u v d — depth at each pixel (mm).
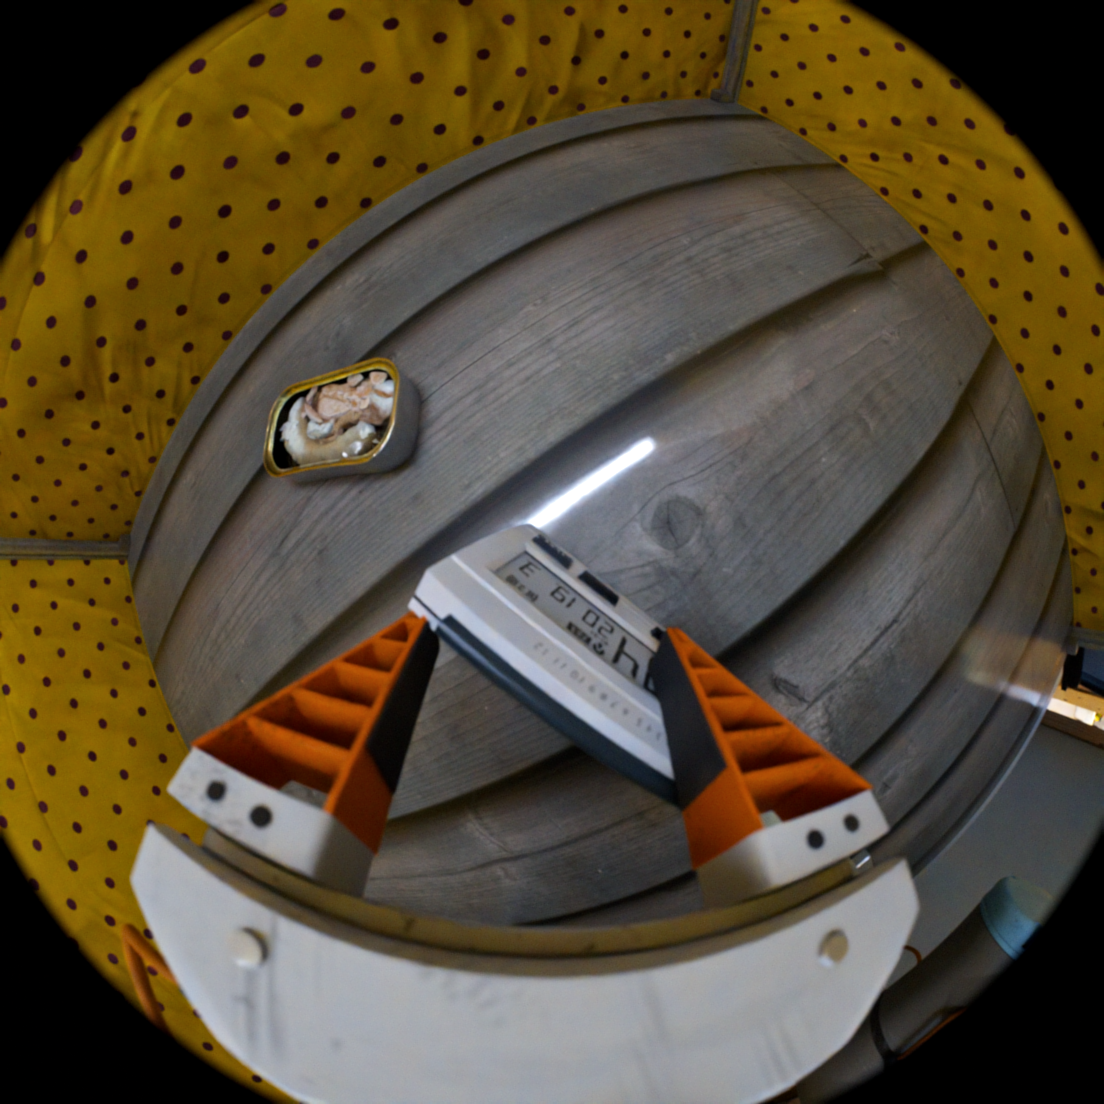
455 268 177
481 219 176
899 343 136
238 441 199
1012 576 114
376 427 169
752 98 124
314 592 184
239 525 196
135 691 187
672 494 159
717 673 86
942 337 127
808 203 143
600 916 156
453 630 88
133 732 157
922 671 133
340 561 181
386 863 178
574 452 165
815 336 147
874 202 128
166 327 136
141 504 234
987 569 122
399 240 185
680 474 158
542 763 164
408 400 160
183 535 211
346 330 186
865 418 143
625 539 161
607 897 157
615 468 162
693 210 157
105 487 170
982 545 124
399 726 70
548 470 166
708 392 157
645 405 161
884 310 137
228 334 201
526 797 165
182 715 217
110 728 128
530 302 170
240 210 108
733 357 155
